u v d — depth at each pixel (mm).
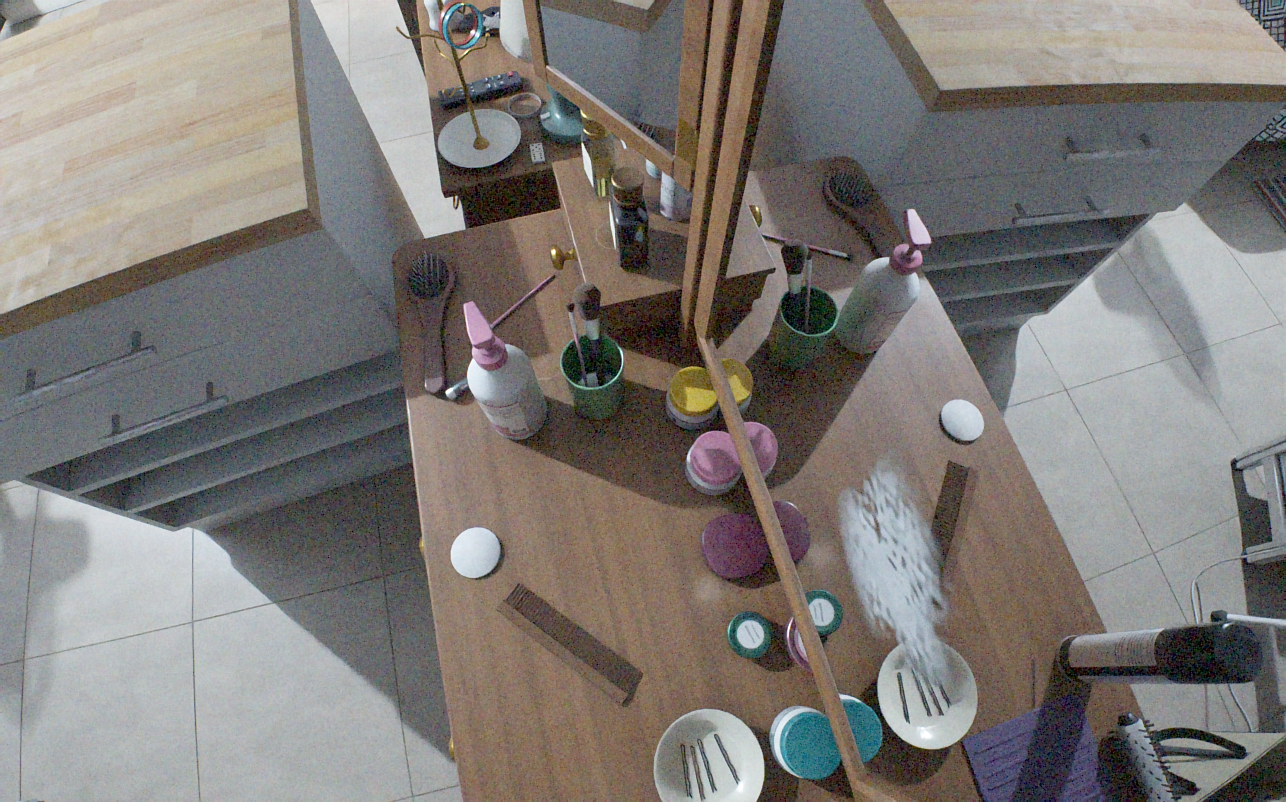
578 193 750
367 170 1070
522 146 1103
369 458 1352
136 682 1257
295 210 644
